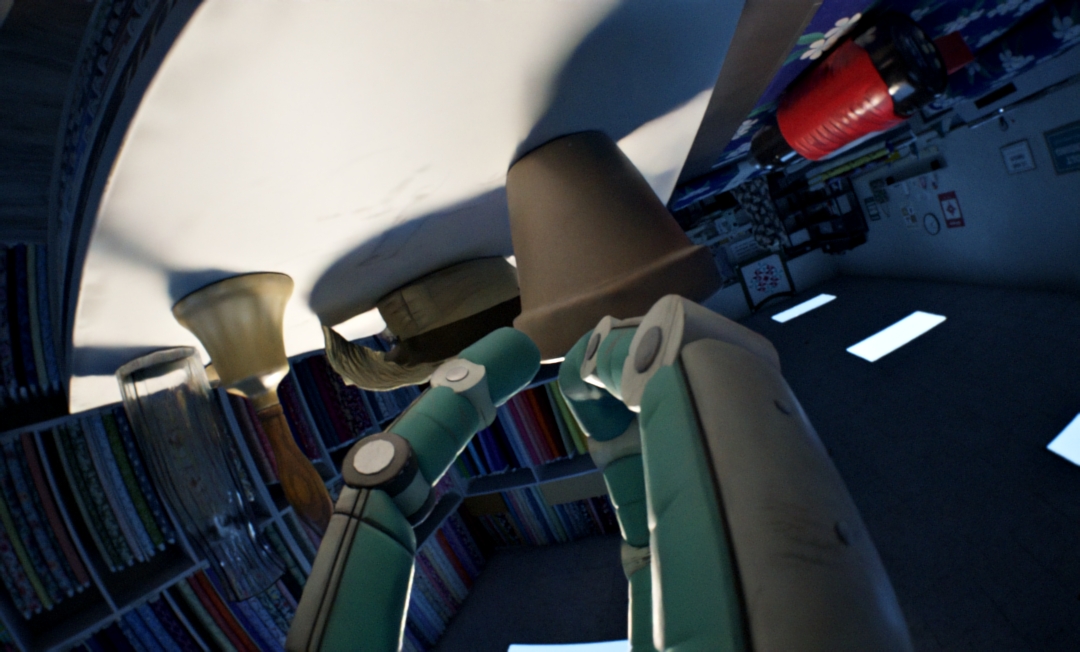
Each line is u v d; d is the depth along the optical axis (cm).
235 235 11.7
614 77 13.0
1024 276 172.5
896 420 183.6
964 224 250.0
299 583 116.1
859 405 228.9
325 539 5.2
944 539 83.8
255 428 139.1
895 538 106.2
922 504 111.1
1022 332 142.0
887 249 430.0
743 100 27.9
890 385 223.9
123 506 63.4
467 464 259.6
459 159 15.3
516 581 213.2
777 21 15.6
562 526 246.9
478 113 12.3
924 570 79.0
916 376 209.0
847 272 584.9
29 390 44.2
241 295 15.4
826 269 621.6
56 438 48.1
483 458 255.8
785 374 358.9
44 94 28.5
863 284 490.1
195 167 7.2
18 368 39.3
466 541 237.2
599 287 14.6
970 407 137.8
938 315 259.2
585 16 8.9
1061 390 77.5
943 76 13.2
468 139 13.9
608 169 16.2
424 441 7.8
